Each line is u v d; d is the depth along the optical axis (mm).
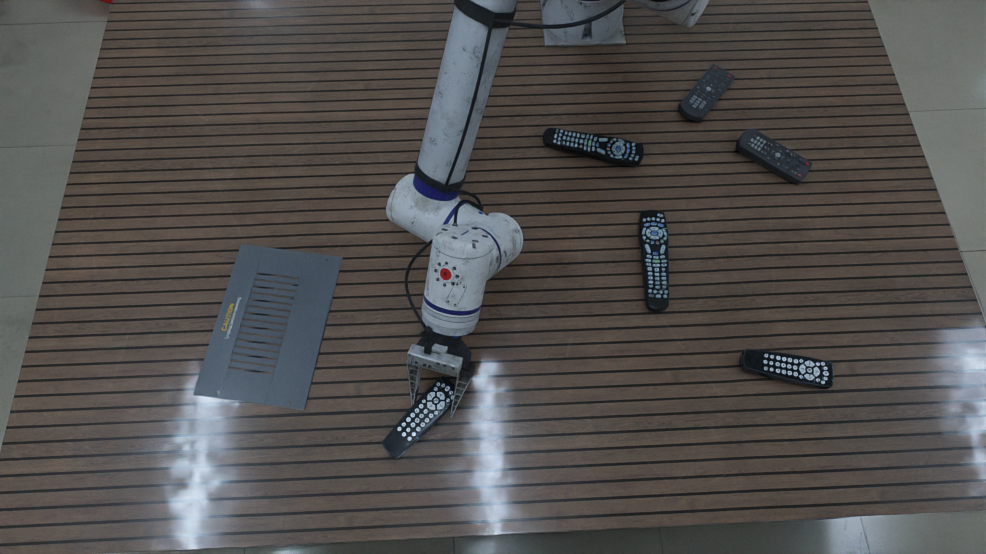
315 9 1566
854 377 1221
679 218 1351
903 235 1342
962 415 1195
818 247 1328
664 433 1175
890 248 1329
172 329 1242
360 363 1220
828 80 1499
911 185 1390
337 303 1267
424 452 1157
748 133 1408
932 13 2628
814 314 1270
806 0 1597
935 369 1229
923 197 1378
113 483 1130
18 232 2188
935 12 2630
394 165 1394
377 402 1191
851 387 1213
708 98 1443
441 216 1124
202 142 1411
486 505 1123
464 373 1116
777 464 1156
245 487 1130
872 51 1535
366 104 1457
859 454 1165
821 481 1145
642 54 1523
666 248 1296
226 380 1202
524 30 1548
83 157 1392
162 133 1419
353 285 1282
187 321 1249
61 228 1324
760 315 1268
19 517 1106
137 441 1158
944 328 1262
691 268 1306
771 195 1376
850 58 1526
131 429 1166
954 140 2383
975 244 2214
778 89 1487
